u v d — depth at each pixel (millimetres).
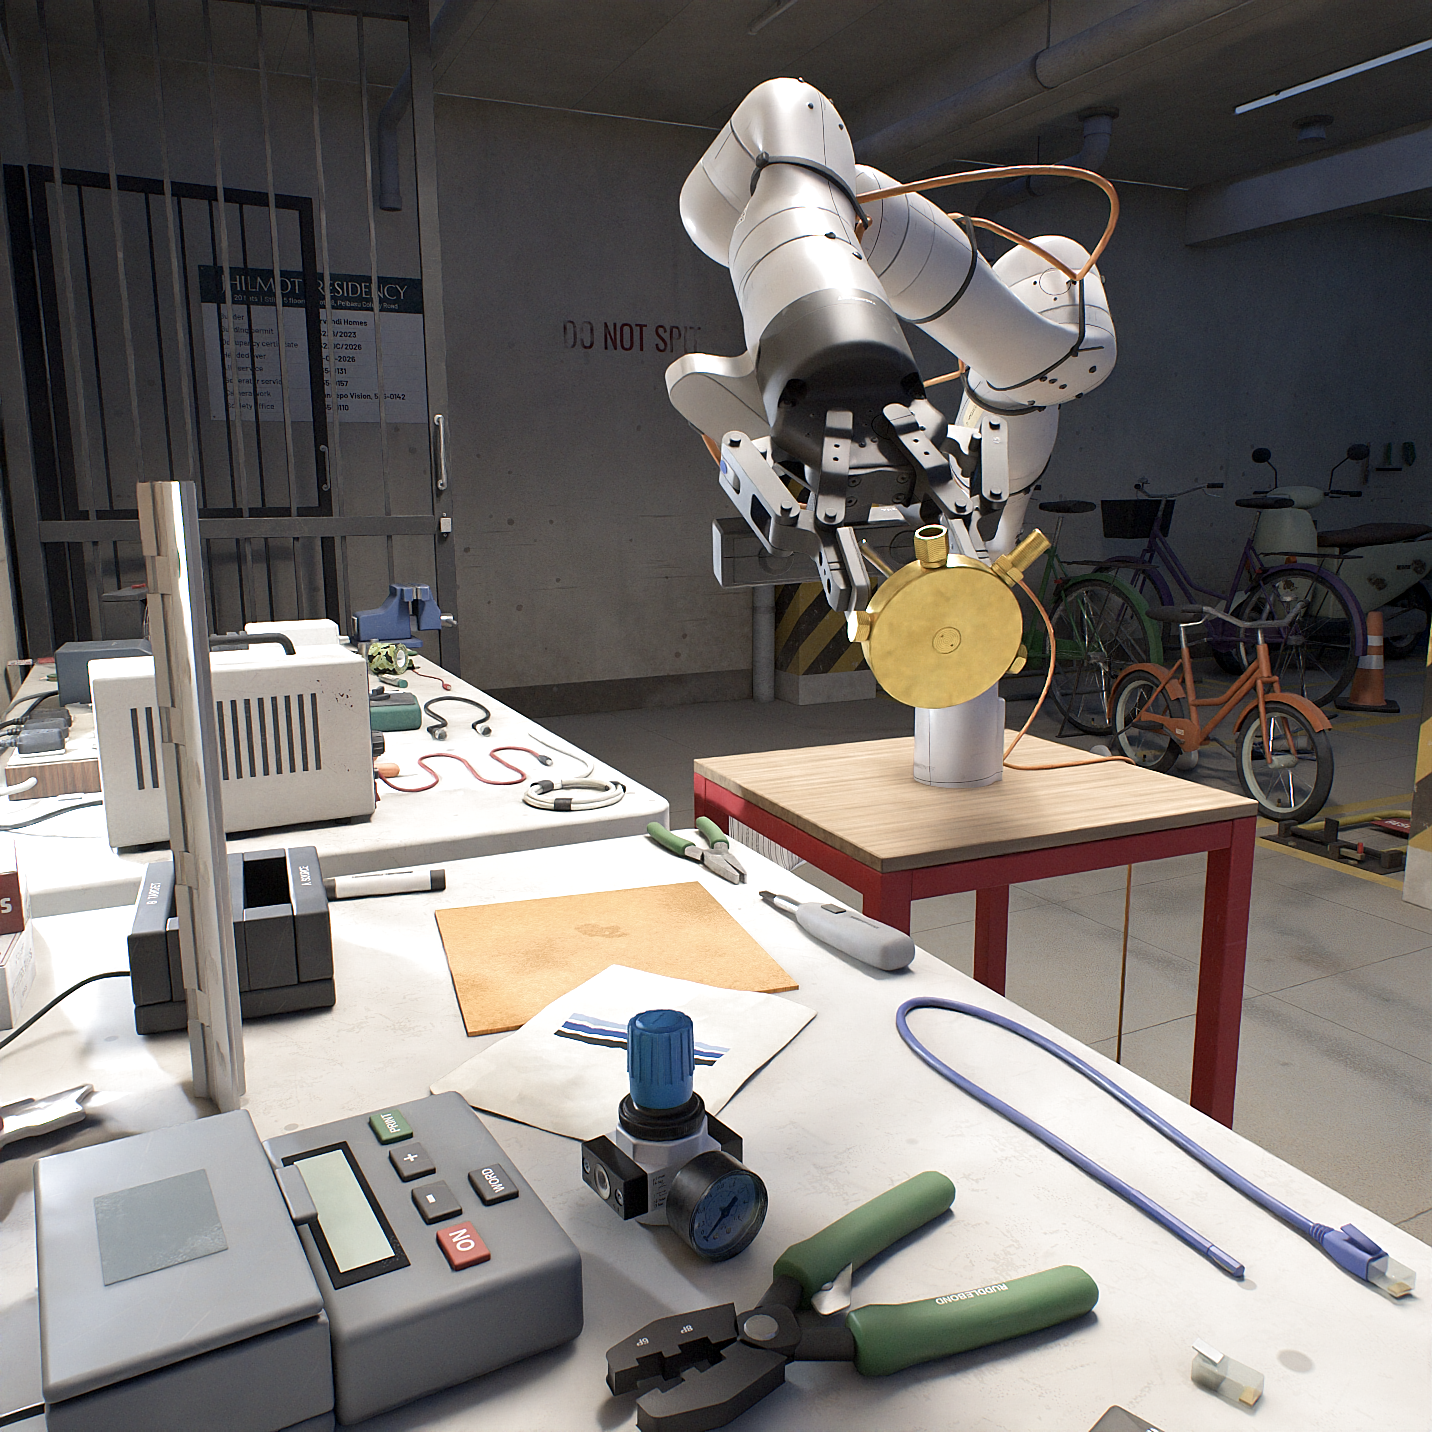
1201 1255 514
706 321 5686
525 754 1493
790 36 4422
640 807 1241
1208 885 1301
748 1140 607
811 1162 587
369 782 1186
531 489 5463
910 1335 443
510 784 1340
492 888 994
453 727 1667
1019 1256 514
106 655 1825
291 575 5086
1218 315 7023
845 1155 593
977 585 471
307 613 5139
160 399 4768
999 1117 627
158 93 2542
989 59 4396
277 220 4840
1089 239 6544
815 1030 729
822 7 4157
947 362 6290
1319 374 7449
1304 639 5599
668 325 5610
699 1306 484
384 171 4860
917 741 1361
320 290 4946
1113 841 1200
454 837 1150
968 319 811
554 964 825
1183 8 3161
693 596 5893
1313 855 3472
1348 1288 492
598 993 767
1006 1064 684
